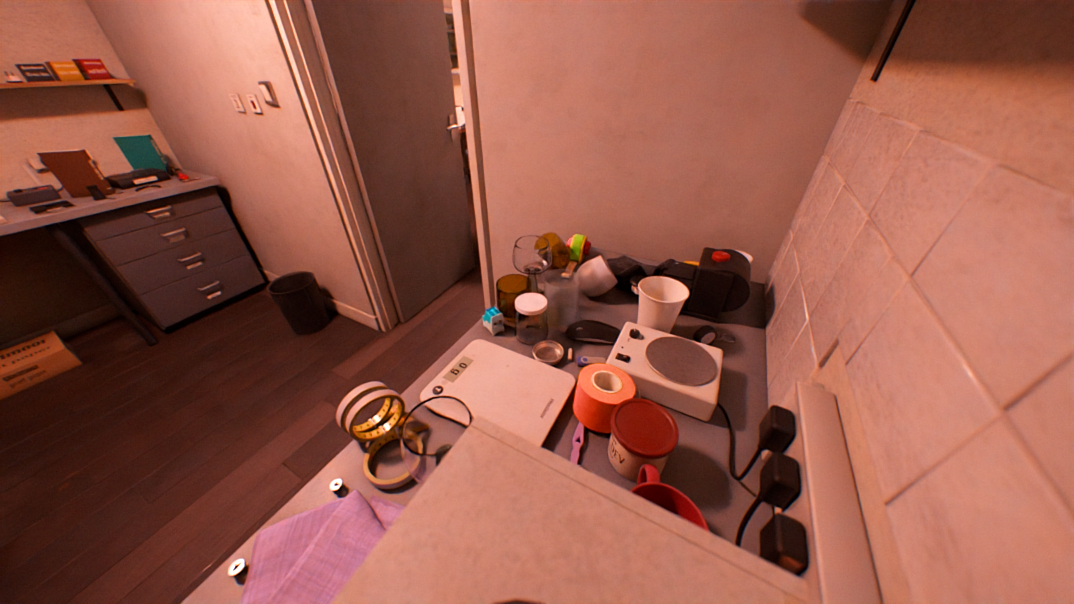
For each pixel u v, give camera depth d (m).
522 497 0.240
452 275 2.424
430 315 2.170
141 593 1.043
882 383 0.280
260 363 1.849
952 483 0.193
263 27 1.269
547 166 0.986
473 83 0.994
